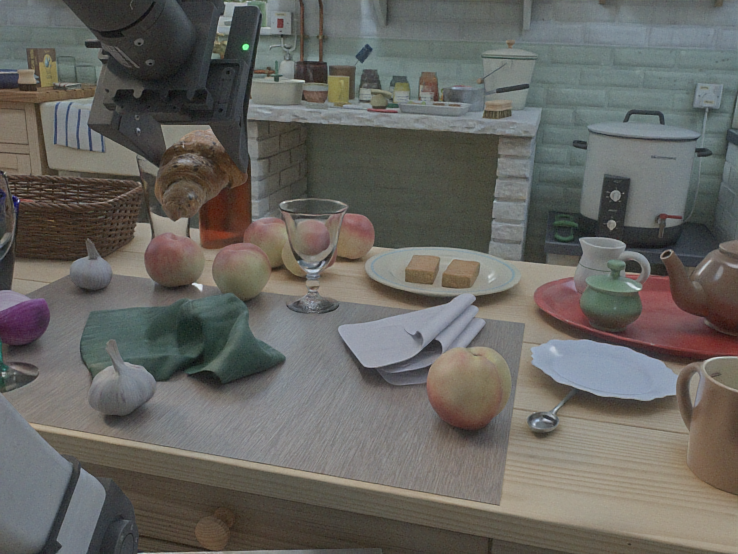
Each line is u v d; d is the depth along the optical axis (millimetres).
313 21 2941
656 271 2893
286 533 685
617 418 736
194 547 721
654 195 2353
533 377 819
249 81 554
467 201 2999
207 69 512
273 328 929
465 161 2954
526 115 2496
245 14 539
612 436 701
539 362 808
